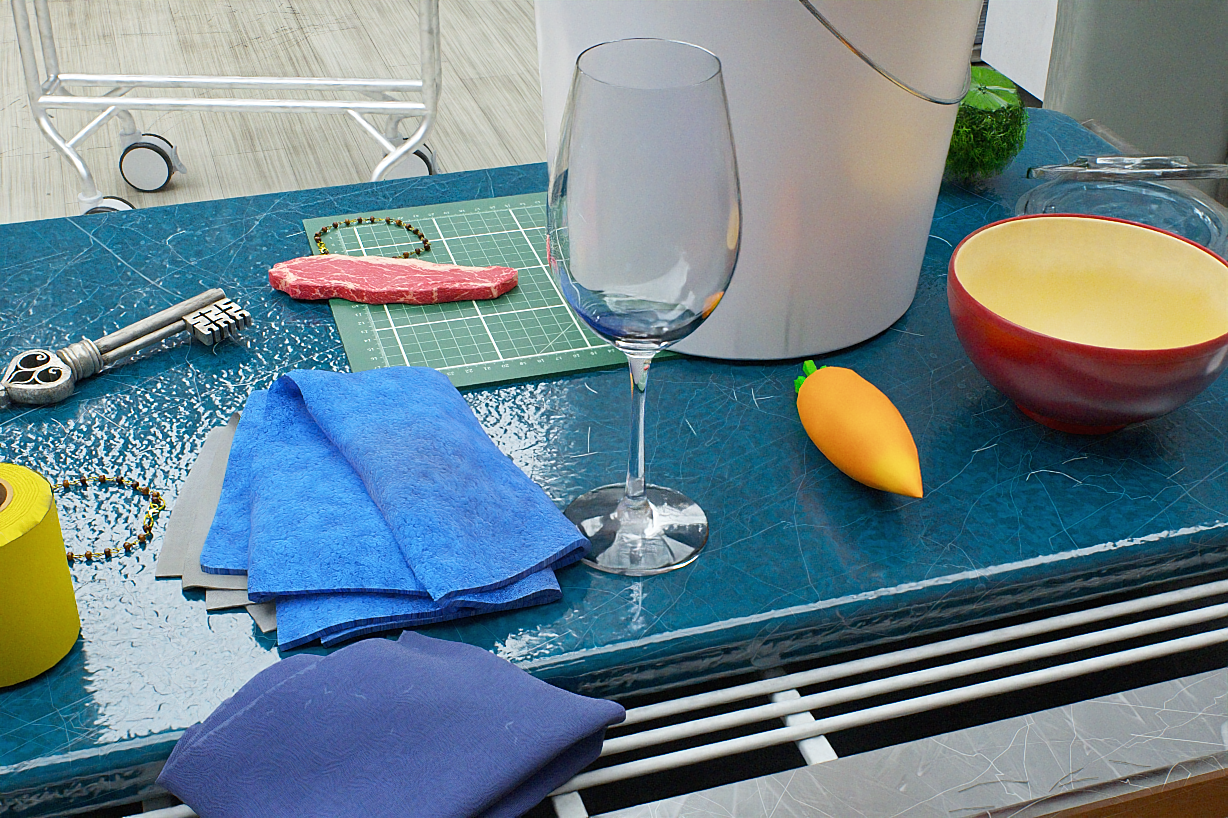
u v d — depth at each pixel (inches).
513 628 26.87
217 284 36.85
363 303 35.98
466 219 39.69
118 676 25.68
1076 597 29.27
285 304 36.12
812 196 31.78
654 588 27.84
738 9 29.35
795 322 33.61
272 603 27.19
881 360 34.55
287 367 33.82
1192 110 82.46
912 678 27.85
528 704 24.89
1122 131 83.76
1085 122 48.82
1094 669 28.26
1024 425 32.48
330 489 27.95
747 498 30.15
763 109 30.51
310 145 135.26
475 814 23.99
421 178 41.98
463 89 146.66
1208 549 29.73
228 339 34.75
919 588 28.06
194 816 25.01
